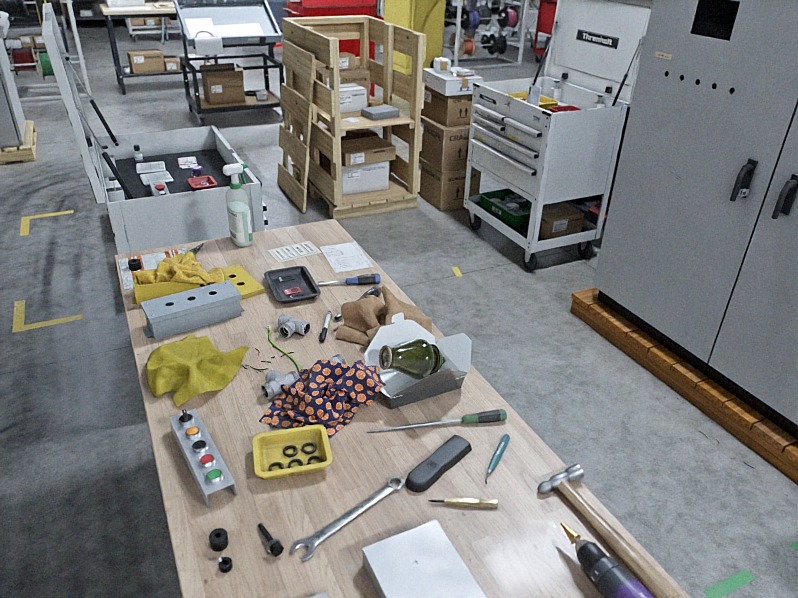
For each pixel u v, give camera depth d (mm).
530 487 1219
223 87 6332
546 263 3941
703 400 2743
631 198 2905
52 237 4083
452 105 4296
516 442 1324
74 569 2024
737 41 2285
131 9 7025
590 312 3305
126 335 3154
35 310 3331
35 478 2344
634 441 2593
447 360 1516
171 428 1320
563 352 3122
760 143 2285
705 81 2436
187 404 1402
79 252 3912
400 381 1490
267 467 1241
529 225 3677
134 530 2157
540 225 3861
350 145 4484
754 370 2501
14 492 2286
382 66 4675
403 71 8665
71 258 3842
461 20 8945
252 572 1046
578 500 1168
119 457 2445
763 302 2404
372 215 4516
